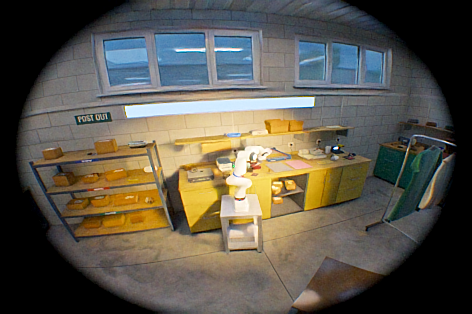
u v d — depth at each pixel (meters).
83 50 1.736
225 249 1.941
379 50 2.703
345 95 2.796
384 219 2.221
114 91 2.072
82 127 2.053
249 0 1.729
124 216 2.463
